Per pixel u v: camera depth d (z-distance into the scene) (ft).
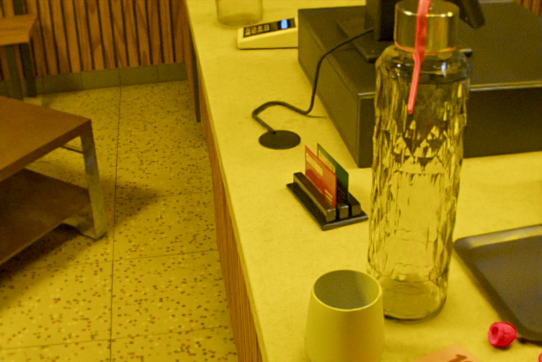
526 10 4.106
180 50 12.364
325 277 2.083
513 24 3.863
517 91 3.097
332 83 3.466
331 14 4.025
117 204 9.083
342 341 1.969
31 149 7.190
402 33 1.883
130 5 11.836
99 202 8.242
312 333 2.022
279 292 2.435
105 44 12.087
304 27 3.990
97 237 8.355
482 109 3.113
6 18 11.197
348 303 2.164
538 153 3.257
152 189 9.388
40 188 8.388
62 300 7.435
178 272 7.832
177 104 11.741
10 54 10.518
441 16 1.822
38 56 11.980
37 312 7.265
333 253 2.622
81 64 12.220
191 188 9.388
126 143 10.563
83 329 7.038
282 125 3.556
